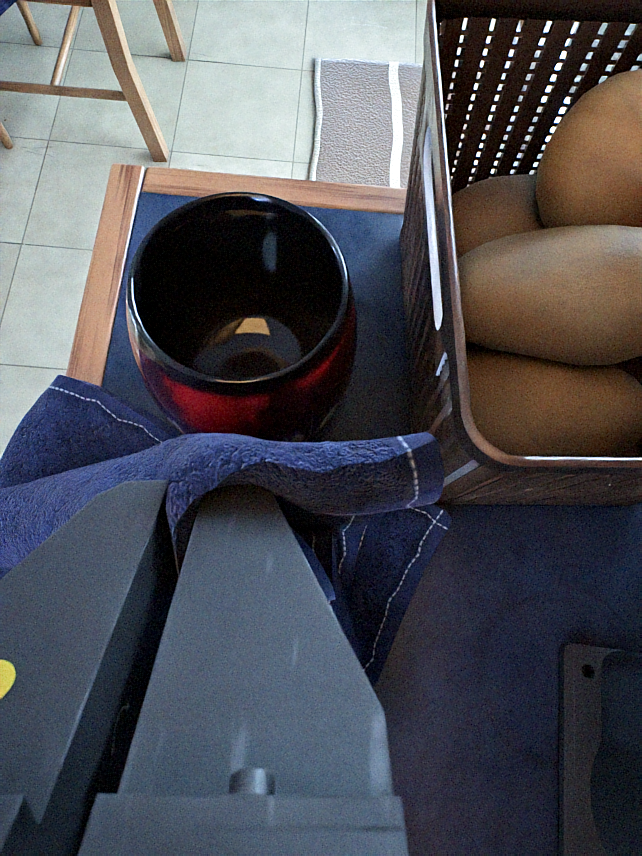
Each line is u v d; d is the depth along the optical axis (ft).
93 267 0.950
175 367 0.580
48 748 0.250
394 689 0.769
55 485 0.595
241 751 0.247
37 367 4.098
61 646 0.297
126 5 5.214
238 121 4.860
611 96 0.674
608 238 0.636
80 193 4.570
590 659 0.776
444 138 0.582
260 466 0.381
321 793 0.232
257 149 4.777
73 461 0.785
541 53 0.730
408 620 0.797
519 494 0.723
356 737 0.252
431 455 0.386
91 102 4.856
